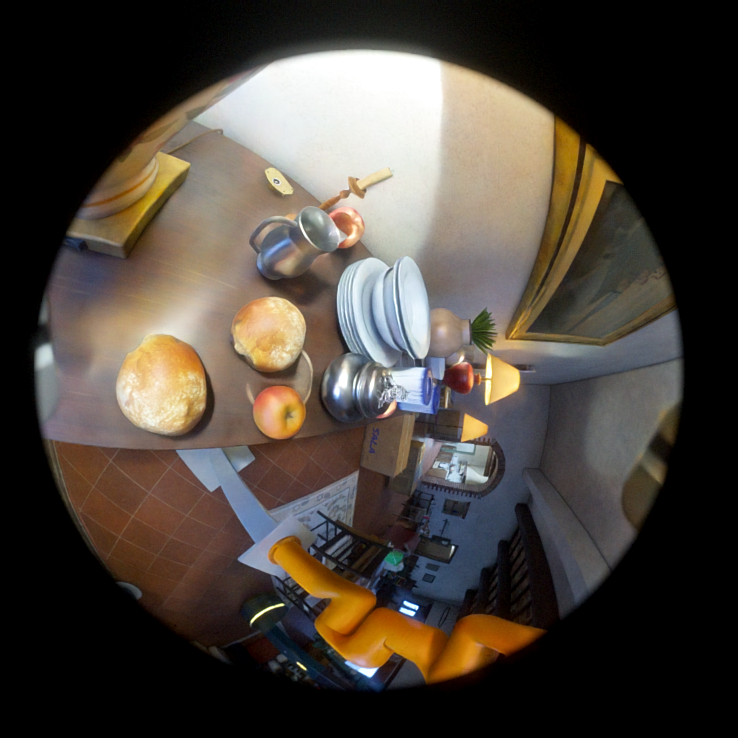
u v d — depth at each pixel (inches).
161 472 19.76
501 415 158.66
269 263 6.74
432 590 131.40
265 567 10.44
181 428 4.09
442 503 176.24
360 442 85.36
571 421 77.90
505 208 7.86
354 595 7.28
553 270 10.18
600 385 46.42
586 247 5.19
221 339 6.81
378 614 5.01
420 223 12.95
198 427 5.82
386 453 78.72
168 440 4.52
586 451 49.64
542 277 11.97
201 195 3.93
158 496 17.20
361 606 6.24
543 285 13.37
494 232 11.03
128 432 2.96
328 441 66.49
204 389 5.18
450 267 18.63
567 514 39.76
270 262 6.69
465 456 331.16
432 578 141.87
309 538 16.46
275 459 46.86
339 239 7.14
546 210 5.59
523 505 112.32
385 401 11.12
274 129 3.59
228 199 5.24
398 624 3.70
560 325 20.20
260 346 6.80
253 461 40.79
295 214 8.95
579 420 66.67
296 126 3.75
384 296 11.87
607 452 29.12
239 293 7.30
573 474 56.03
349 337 12.90
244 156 4.51
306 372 11.31
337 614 5.44
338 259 13.30
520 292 18.60
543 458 113.83
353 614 5.47
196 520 23.17
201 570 16.74
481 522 139.17
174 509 19.42
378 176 5.45
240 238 6.64
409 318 15.29
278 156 6.05
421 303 16.20
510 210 7.79
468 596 87.85
